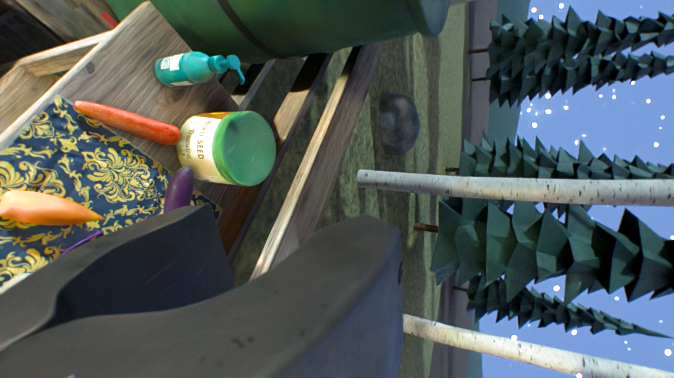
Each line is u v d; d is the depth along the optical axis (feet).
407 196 18.328
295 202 2.237
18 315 0.223
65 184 1.418
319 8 2.082
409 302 21.082
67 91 1.402
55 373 0.174
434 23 2.203
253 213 2.648
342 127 2.824
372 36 2.369
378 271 0.257
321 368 0.193
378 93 12.533
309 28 2.292
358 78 3.069
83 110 1.411
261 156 2.009
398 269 0.342
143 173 1.734
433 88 23.337
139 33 1.663
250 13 2.272
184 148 1.860
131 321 0.206
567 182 8.289
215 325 0.195
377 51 3.491
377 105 12.529
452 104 34.335
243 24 2.355
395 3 1.945
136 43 1.653
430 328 9.686
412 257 20.896
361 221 0.354
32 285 0.256
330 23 2.205
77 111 1.439
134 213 1.703
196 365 0.170
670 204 7.372
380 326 0.271
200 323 0.198
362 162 11.513
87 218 1.405
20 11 3.012
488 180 9.209
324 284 0.227
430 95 22.472
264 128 2.015
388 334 0.303
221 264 0.488
